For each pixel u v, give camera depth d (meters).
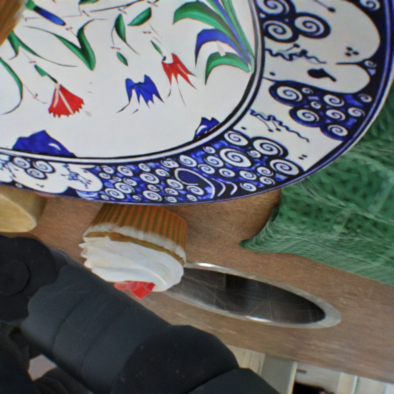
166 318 0.811
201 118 0.255
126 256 0.441
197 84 0.250
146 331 0.125
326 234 0.381
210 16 0.220
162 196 0.311
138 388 0.119
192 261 0.561
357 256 0.420
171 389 0.117
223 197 0.293
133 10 0.241
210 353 0.121
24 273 0.134
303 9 0.171
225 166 0.268
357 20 0.168
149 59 0.263
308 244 0.435
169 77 0.262
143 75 0.271
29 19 0.263
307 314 0.665
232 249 0.506
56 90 0.301
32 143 0.315
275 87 0.209
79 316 0.128
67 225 0.554
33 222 0.462
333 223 0.373
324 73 0.194
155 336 0.124
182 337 0.123
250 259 0.518
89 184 0.324
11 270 0.135
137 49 0.262
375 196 0.317
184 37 0.241
